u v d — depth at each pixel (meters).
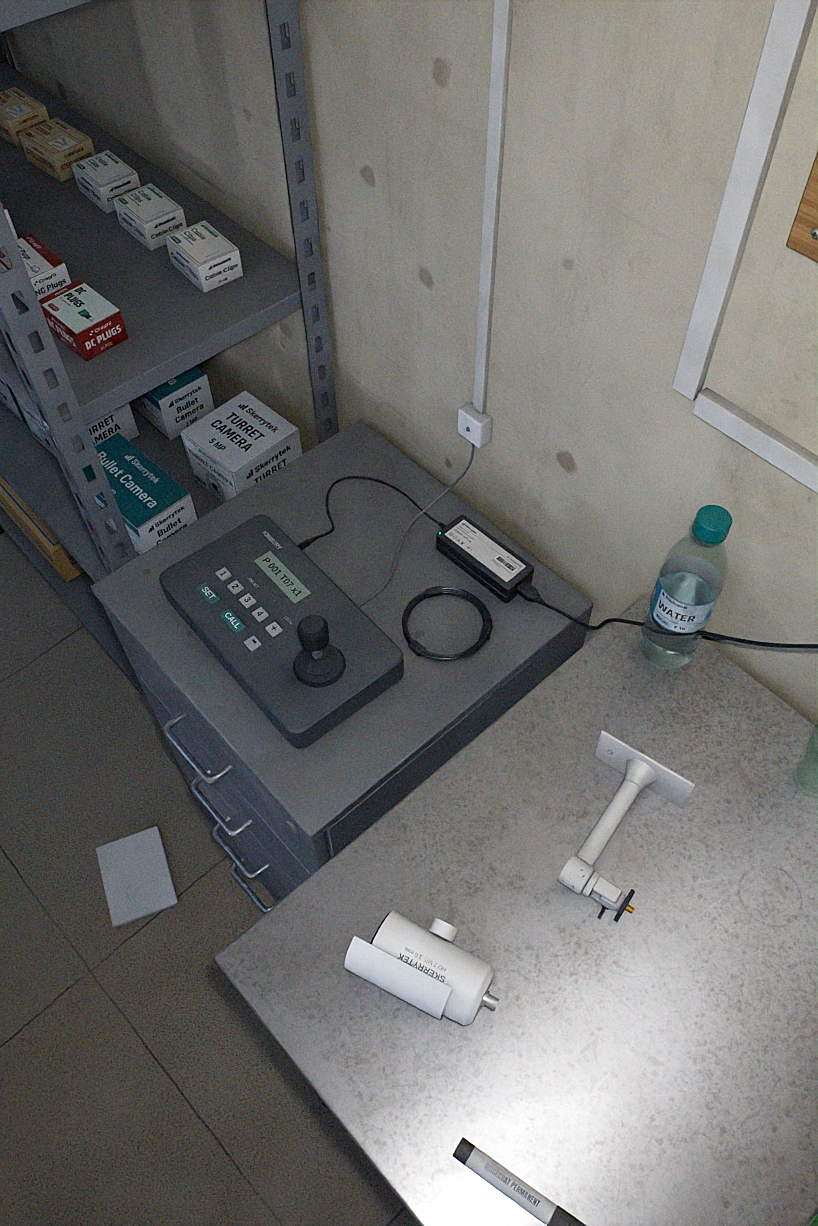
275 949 0.836
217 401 1.698
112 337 1.129
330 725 1.043
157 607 1.159
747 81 0.650
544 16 0.747
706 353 0.802
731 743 0.954
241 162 1.233
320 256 1.183
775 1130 0.746
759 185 0.679
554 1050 0.785
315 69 1.006
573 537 1.139
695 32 0.658
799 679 0.969
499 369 1.062
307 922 0.850
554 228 0.874
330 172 1.094
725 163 0.700
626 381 0.917
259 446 1.471
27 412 1.576
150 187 1.278
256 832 1.312
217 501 1.554
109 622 1.927
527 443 1.102
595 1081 0.770
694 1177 0.728
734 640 0.898
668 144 0.729
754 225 0.712
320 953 0.834
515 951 0.834
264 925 0.849
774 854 0.884
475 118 0.870
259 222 1.287
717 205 0.727
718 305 0.764
